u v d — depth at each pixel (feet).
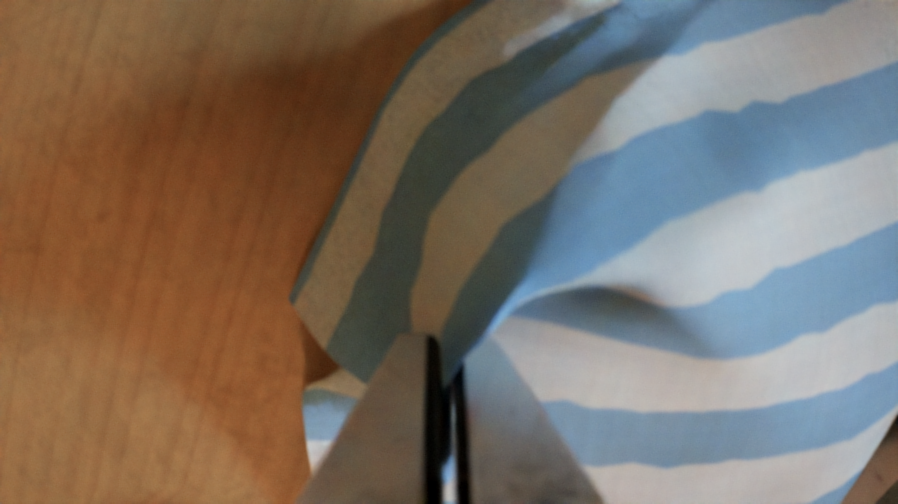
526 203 0.305
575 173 0.308
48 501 0.493
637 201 0.303
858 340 0.387
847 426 0.410
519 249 0.294
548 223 0.295
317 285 0.419
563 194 0.302
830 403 0.398
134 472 0.481
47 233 0.464
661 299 0.317
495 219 0.309
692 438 0.395
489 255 0.302
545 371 0.377
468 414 0.279
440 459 0.264
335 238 0.419
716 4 0.393
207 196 0.449
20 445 0.489
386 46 0.427
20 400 0.484
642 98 0.341
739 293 0.333
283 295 0.453
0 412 0.488
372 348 0.379
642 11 0.389
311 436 0.417
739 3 0.393
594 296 0.350
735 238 0.326
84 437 0.482
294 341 0.456
